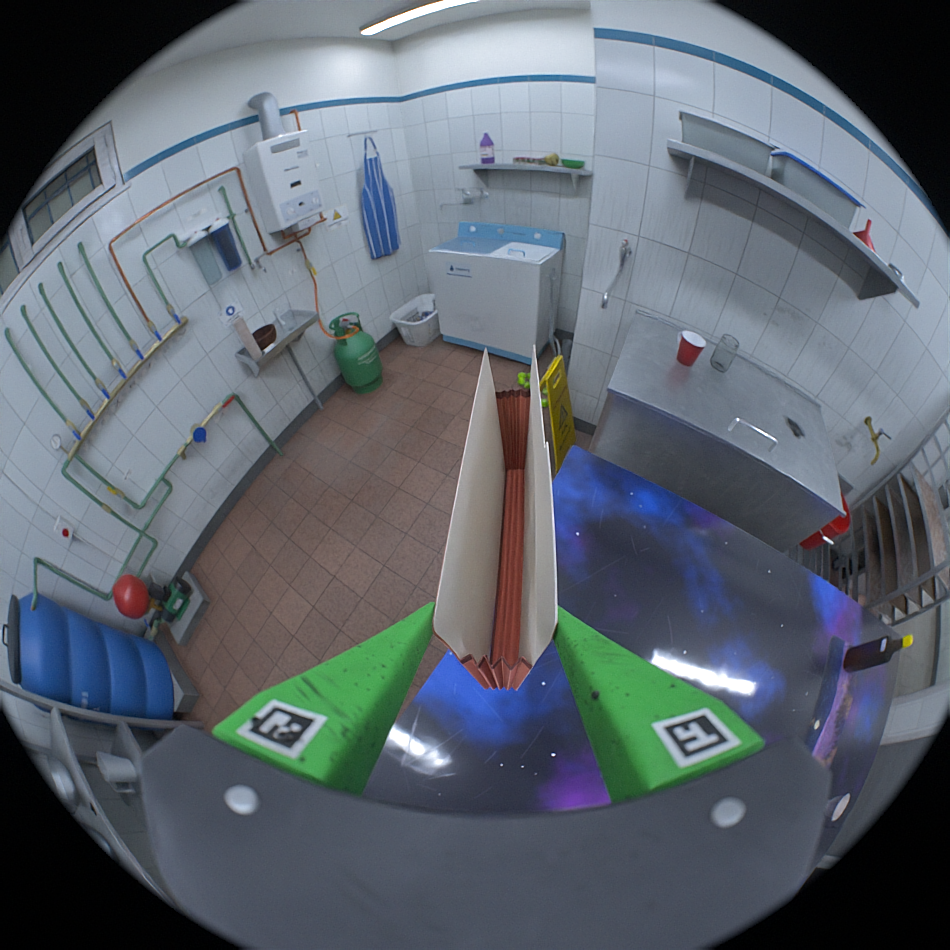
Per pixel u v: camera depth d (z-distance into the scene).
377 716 0.072
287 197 0.981
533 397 0.377
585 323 1.300
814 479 0.601
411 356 2.392
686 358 0.842
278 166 0.811
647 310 1.080
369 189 1.445
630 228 0.844
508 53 0.613
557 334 2.390
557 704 0.534
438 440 1.900
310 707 0.061
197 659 1.160
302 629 1.315
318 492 1.752
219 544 1.581
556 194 1.452
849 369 0.587
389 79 0.871
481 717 0.530
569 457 0.865
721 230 0.639
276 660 1.217
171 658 1.080
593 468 0.841
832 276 0.429
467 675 0.583
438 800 0.418
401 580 1.452
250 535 1.612
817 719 0.314
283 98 0.557
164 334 0.887
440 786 0.440
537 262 1.538
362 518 1.644
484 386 0.376
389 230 1.844
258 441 1.766
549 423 1.921
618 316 1.180
